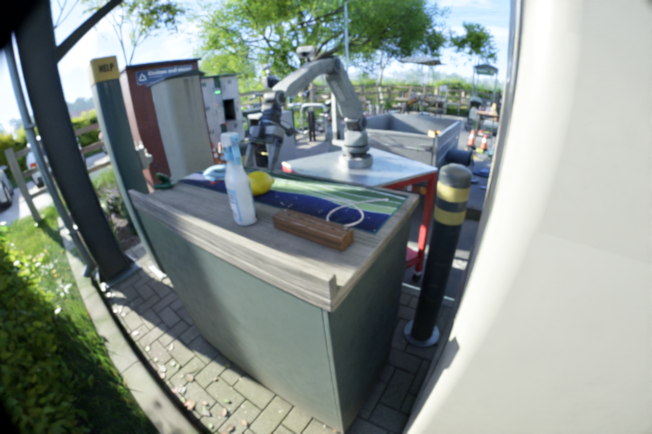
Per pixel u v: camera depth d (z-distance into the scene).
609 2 0.097
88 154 8.155
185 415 0.854
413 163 1.310
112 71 1.010
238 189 0.549
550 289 0.234
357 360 0.667
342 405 0.678
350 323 0.532
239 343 0.840
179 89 1.025
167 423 0.748
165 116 1.074
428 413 0.495
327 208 0.669
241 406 0.942
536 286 0.242
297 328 0.516
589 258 0.197
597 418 0.260
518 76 0.206
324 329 0.460
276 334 0.596
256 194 0.740
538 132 0.185
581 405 0.269
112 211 2.653
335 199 0.706
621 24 0.100
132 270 1.711
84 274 1.428
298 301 0.456
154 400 0.822
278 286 0.457
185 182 0.925
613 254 0.181
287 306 0.489
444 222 0.881
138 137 2.533
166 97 1.006
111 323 1.153
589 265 0.199
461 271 1.694
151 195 0.834
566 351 0.251
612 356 0.215
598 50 0.121
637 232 0.159
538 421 0.331
